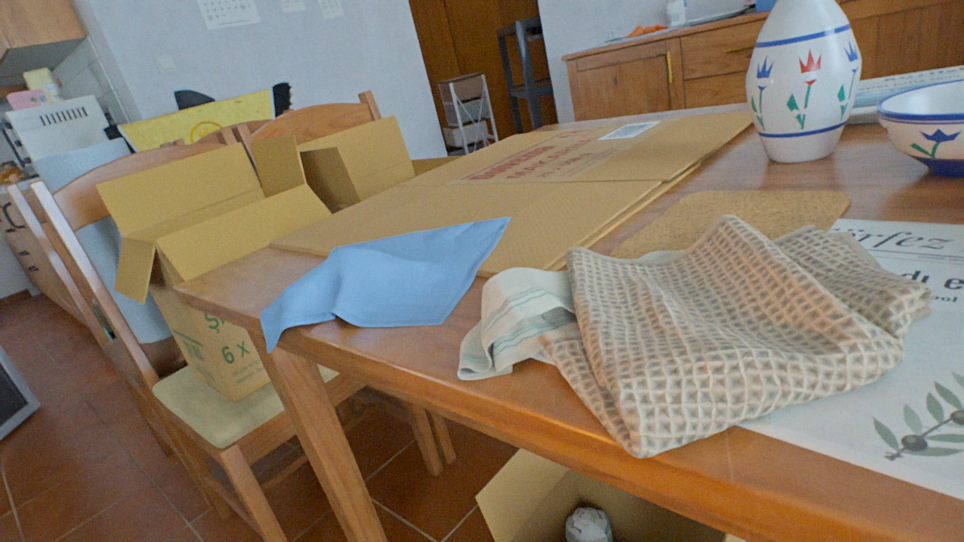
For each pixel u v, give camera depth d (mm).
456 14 4865
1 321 3925
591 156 817
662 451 249
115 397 2265
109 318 1158
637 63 2168
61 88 3283
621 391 255
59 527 1546
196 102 2333
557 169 791
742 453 245
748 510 234
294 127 1483
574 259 412
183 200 1097
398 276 517
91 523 1529
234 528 1375
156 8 2555
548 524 997
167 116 2295
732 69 1942
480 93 4490
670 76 2063
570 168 778
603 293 371
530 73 3177
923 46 1581
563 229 553
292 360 776
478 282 502
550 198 663
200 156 1119
